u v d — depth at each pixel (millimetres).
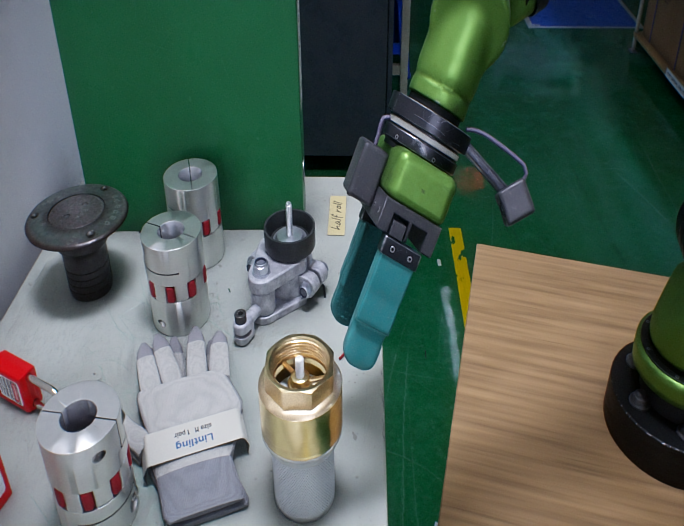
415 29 4204
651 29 3727
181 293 709
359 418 647
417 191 486
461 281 2391
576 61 3817
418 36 4117
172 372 668
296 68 781
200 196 774
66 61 776
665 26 3562
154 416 627
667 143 3112
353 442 626
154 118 808
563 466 798
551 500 765
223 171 840
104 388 547
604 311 998
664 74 3482
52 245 707
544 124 3261
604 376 903
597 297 1022
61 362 705
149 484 595
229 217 869
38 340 730
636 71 3709
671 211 2703
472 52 495
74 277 759
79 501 524
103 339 730
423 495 1753
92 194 775
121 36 763
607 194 2800
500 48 499
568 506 759
